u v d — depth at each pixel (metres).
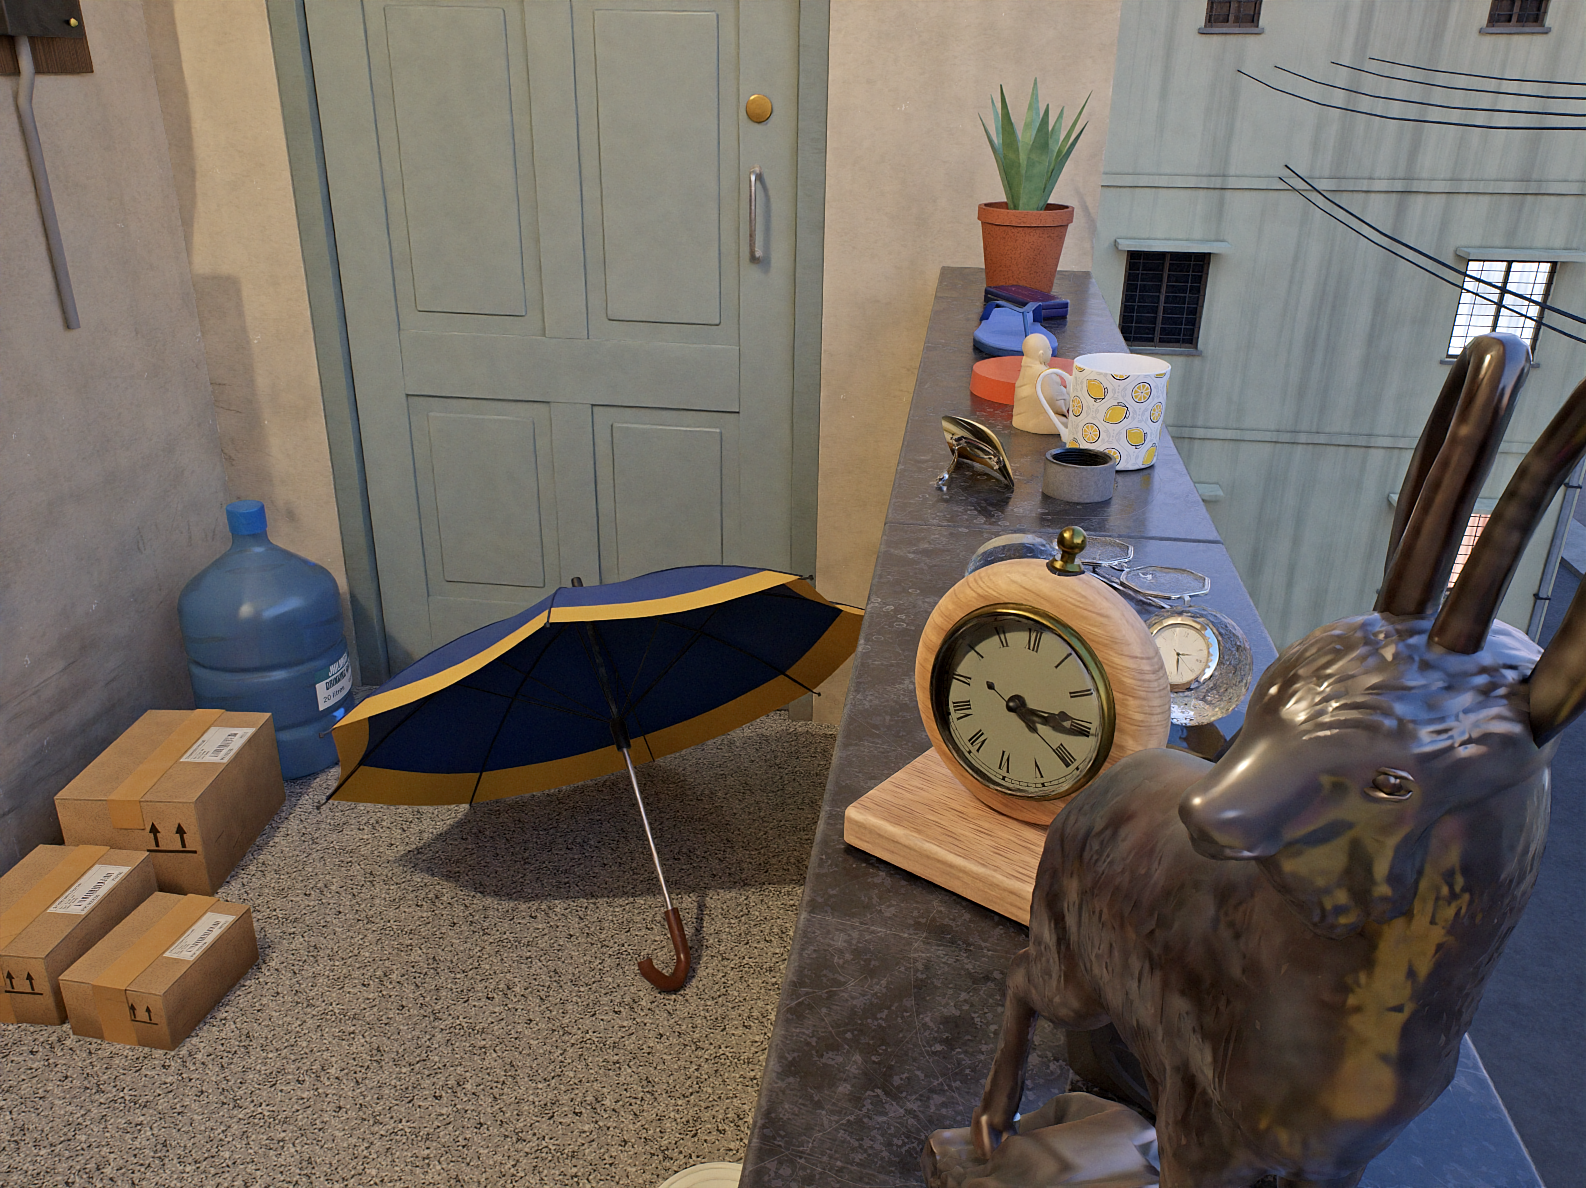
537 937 1.895
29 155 1.919
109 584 2.171
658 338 2.297
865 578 2.380
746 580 1.679
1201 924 0.177
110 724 2.199
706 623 2.104
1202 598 0.826
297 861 2.064
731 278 2.236
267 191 2.255
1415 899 0.138
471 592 2.555
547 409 2.380
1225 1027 0.168
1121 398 1.052
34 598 1.999
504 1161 1.515
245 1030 1.712
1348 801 0.130
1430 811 0.128
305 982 1.799
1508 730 0.126
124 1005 1.656
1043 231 1.821
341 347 2.355
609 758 2.304
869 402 2.248
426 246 2.286
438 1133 1.553
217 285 2.336
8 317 1.909
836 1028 0.455
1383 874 0.134
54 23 1.891
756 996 1.783
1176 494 1.024
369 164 2.240
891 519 0.958
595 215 2.227
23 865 1.857
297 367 2.377
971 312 1.749
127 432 2.190
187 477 2.365
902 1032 0.454
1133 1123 0.253
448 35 2.141
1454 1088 0.435
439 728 2.019
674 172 2.174
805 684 2.248
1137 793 0.206
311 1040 1.695
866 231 2.135
